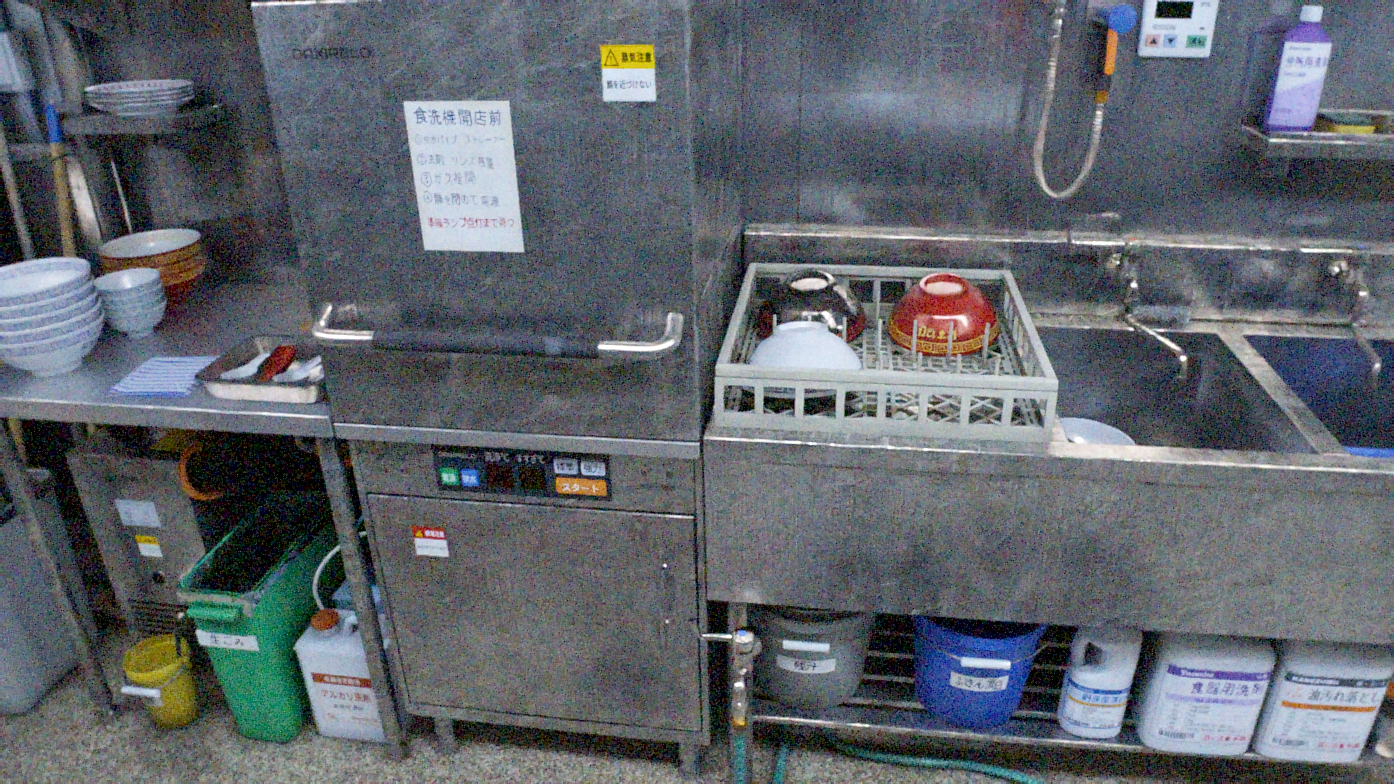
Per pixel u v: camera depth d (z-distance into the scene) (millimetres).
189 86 1913
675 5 1180
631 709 1739
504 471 1553
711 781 1838
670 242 1314
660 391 1416
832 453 1419
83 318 1657
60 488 2491
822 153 1829
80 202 2108
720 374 1431
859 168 1831
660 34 1197
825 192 1861
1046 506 1410
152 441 1877
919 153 1803
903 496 1438
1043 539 1435
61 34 1867
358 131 1309
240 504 2005
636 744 1927
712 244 1491
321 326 1402
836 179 1847
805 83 1778
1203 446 1808
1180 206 1773
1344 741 1593
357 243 1383
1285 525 1367
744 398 1530
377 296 1416
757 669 1806
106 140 1911
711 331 1524
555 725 1788
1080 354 1828
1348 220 1737
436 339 1366
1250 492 1353
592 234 1325
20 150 2067
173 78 1950
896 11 1701
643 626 1650
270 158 1996
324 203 1363
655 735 1762
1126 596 1457
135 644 2044
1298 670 1548
